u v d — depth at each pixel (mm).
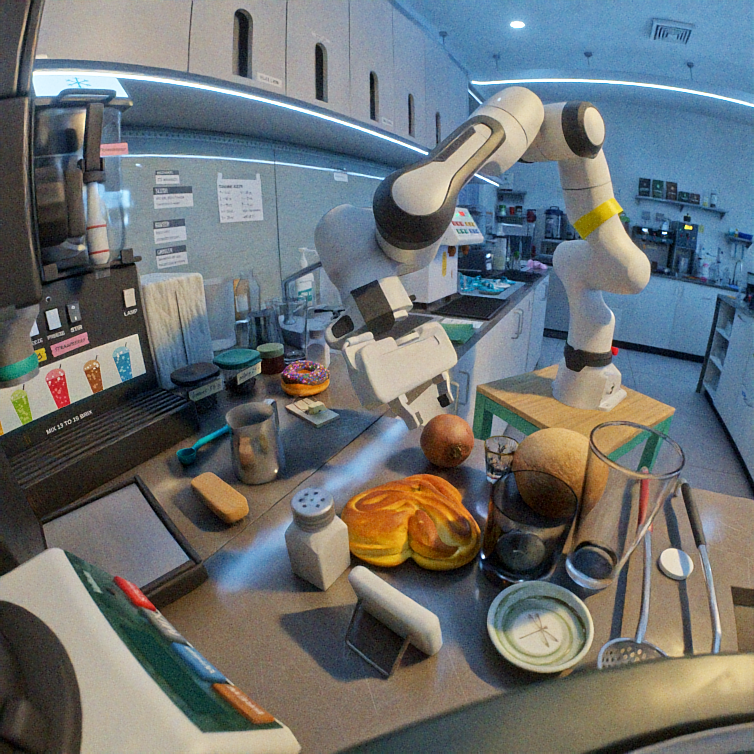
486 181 2895
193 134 1068
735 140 2732
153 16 497
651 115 3208
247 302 1350
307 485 500
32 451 451
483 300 1609
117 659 132
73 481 430
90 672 120
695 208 3344
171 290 742
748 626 263
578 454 377
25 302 172
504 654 249
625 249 673
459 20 2038
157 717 110
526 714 78
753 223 2973
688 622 253
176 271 1159
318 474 523
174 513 435
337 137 1428
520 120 504
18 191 149
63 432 504
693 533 325
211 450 575
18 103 127
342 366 913
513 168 4338
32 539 262
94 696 109
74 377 524
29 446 456
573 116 509
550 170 4116
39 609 144
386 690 245
